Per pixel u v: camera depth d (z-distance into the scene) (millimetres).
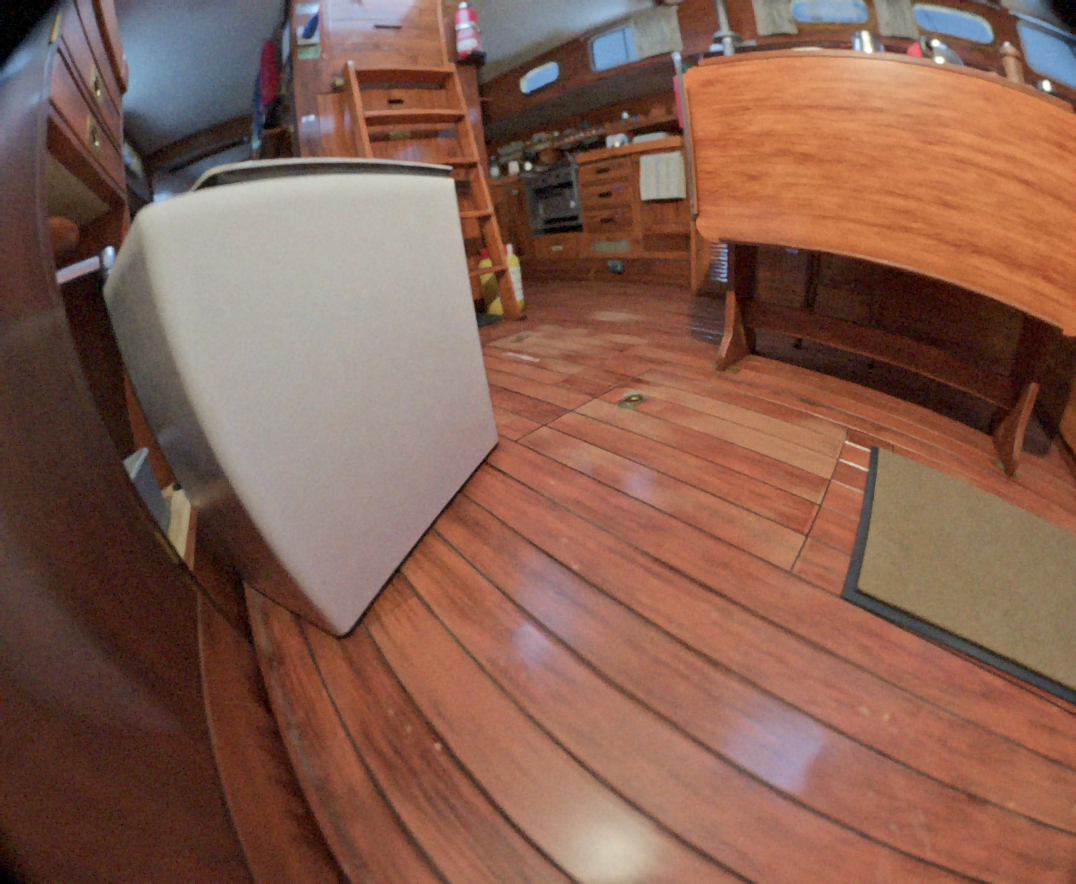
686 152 1384
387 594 423
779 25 771
